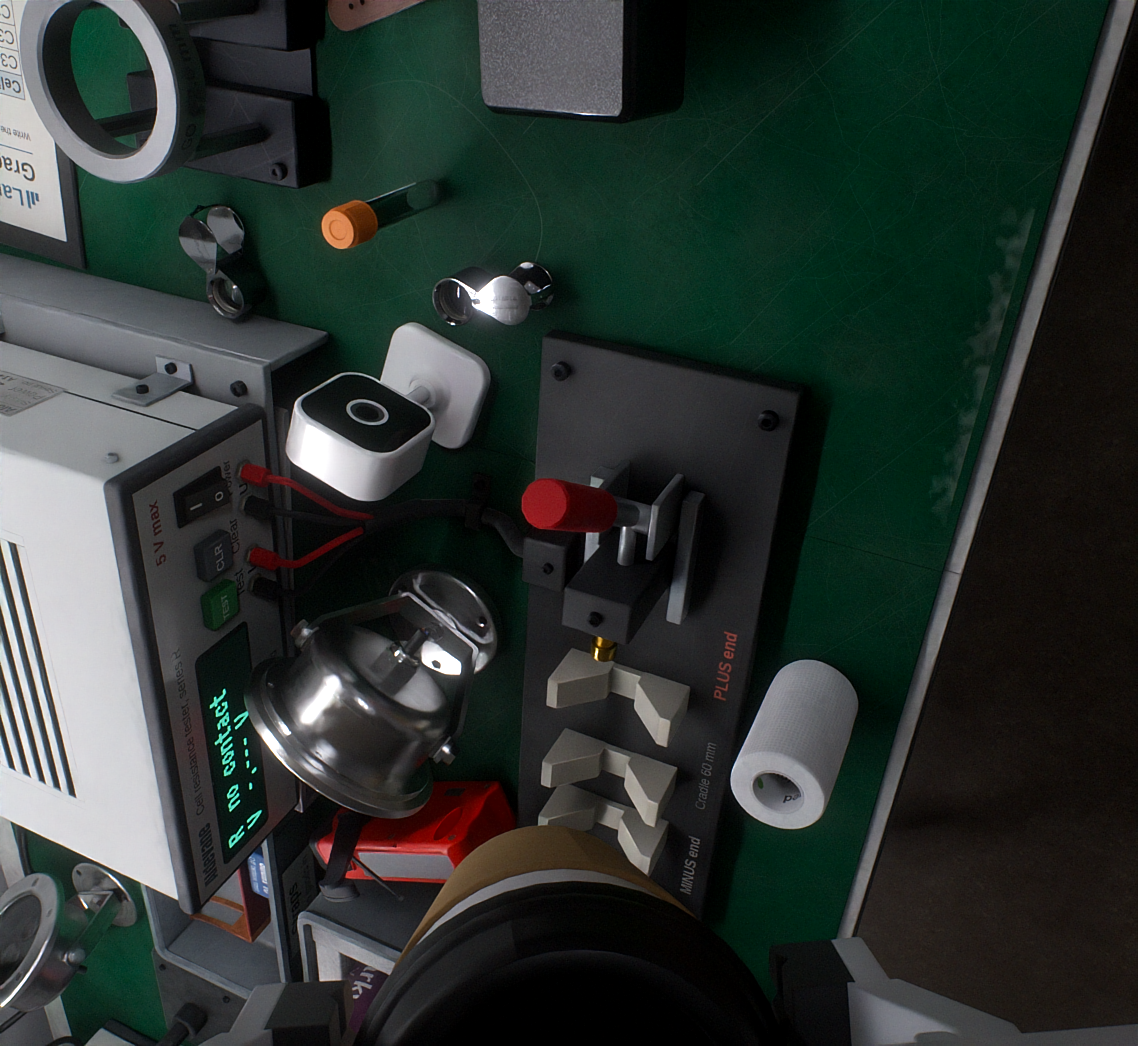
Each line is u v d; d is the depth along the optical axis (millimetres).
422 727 540
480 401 541
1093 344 1167
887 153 416
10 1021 1051
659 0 383
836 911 606
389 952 692
